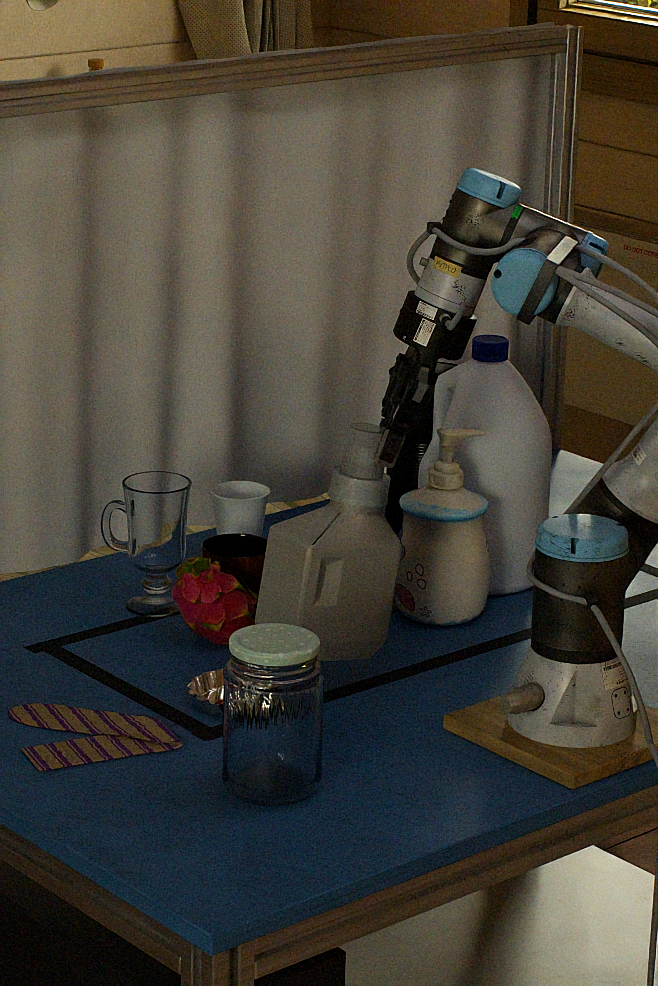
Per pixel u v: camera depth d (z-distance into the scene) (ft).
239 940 7.067
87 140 9.361
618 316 7.865
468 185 8.242
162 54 18.746
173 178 9.666
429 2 18.863
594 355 17.893
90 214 9.469
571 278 7.770
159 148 9.575
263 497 9.631
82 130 9.321
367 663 8.872
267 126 9.947
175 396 9.996
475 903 11.009
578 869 11.338
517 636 9.145
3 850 7.840
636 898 11.089
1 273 9.273
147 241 9.665
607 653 8.106
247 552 9.349
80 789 7.851
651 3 26.369
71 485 9.668
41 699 8.505
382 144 10.365
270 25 18.820
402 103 10.373
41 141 9.205
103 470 9.852
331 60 9.821
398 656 8.940
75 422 9.611
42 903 8.793
